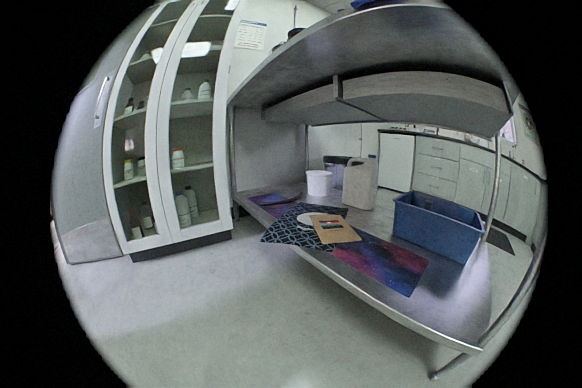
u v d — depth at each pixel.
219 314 0.455
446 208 0.554
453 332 0.142
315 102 0.666
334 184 1.418
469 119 0.292
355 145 1.901
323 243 0.535
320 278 0.674
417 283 0.323
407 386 0.144
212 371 0.232
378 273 0.386
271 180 1.365
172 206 0.643
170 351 0.235
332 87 0.568
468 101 0.189
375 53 0.294
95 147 0.292
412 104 0.424
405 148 1.873
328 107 0.695
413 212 0.486
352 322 0.446
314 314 0.493
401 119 0.689
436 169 1.570
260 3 0.591
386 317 0.440
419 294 0.287
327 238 0.565
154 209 0.582
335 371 0.276
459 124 0.401
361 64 0.388
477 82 0.117
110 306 0.215
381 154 2.208
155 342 0.233
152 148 0.506
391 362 0.260
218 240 0.909
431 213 0.419
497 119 0.133
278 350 0.353
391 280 0.353
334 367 0.290
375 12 0.112
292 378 0.259
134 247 0.524
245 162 1.187
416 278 0.341
